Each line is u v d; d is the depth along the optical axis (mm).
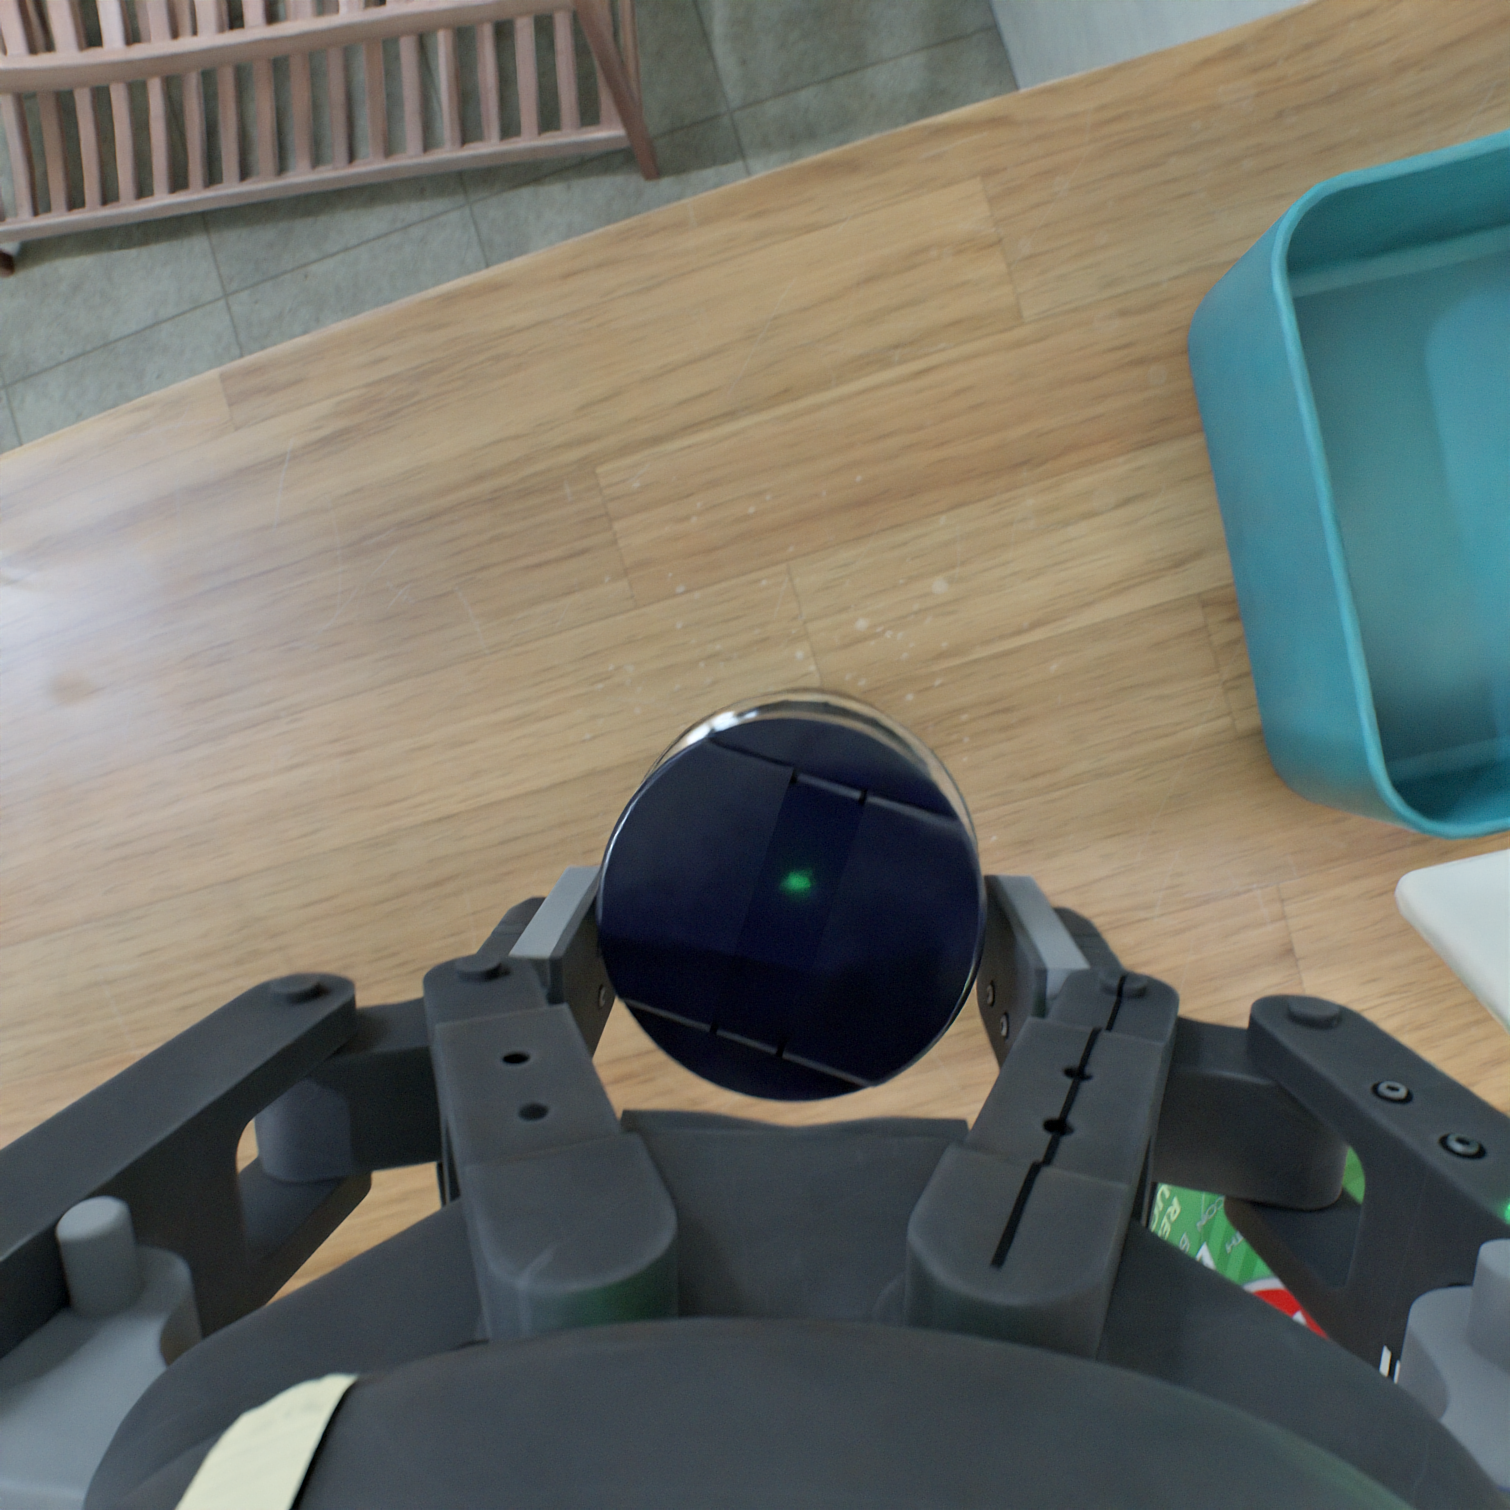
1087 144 274
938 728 289
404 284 1203
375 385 296
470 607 298
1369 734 219
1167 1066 106
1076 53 938
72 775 313
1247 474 250
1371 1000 285
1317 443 216
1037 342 279
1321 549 221
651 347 288
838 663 290
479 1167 73
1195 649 282
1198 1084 111
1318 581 226
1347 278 266
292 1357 67
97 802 313
